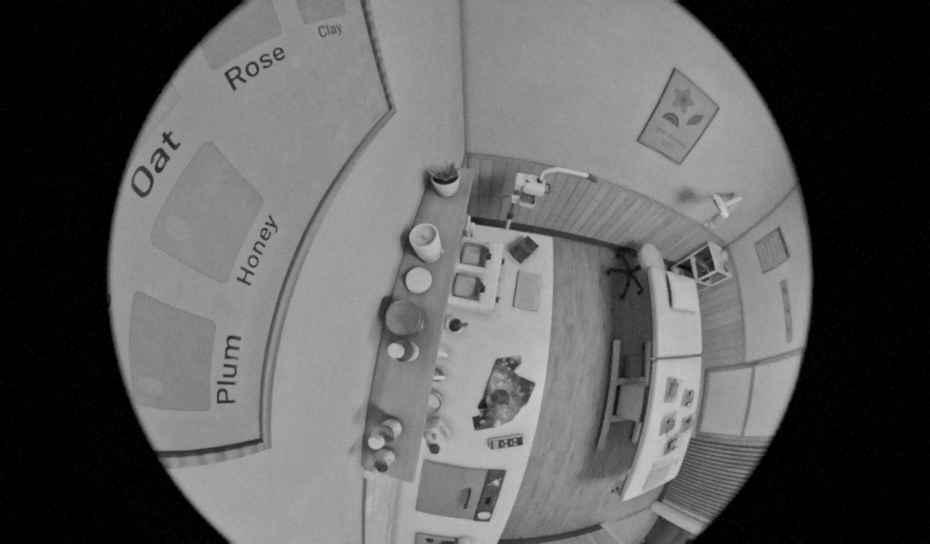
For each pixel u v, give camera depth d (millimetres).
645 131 704
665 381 834
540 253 1036
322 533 123
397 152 403
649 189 1093
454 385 829
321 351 264
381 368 459
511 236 1076
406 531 501
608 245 1937
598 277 1866
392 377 451
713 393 849
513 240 1067
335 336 301
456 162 1082
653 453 641
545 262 1017
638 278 1838
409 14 189
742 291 769
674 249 1565
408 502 595
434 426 647
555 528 883
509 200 1697
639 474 597
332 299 288
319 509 159
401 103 346
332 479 234
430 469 667
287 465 142
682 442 595
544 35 448
